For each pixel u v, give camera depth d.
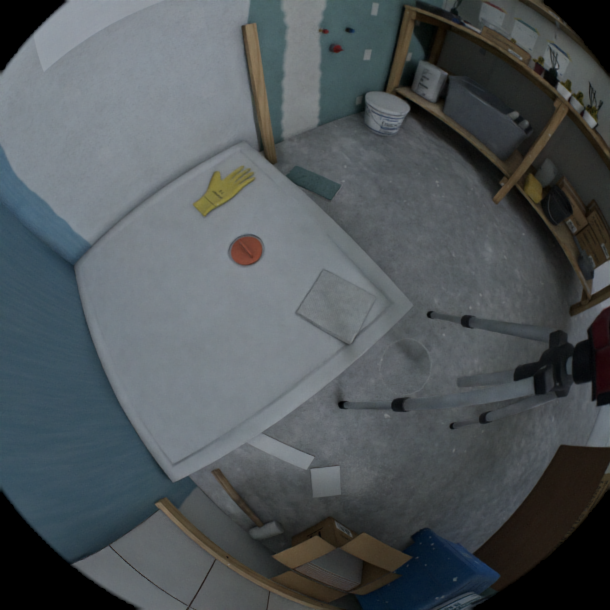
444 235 0.939
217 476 0.582
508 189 0.910
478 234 0.954
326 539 0.425
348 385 0.734
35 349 0.315
